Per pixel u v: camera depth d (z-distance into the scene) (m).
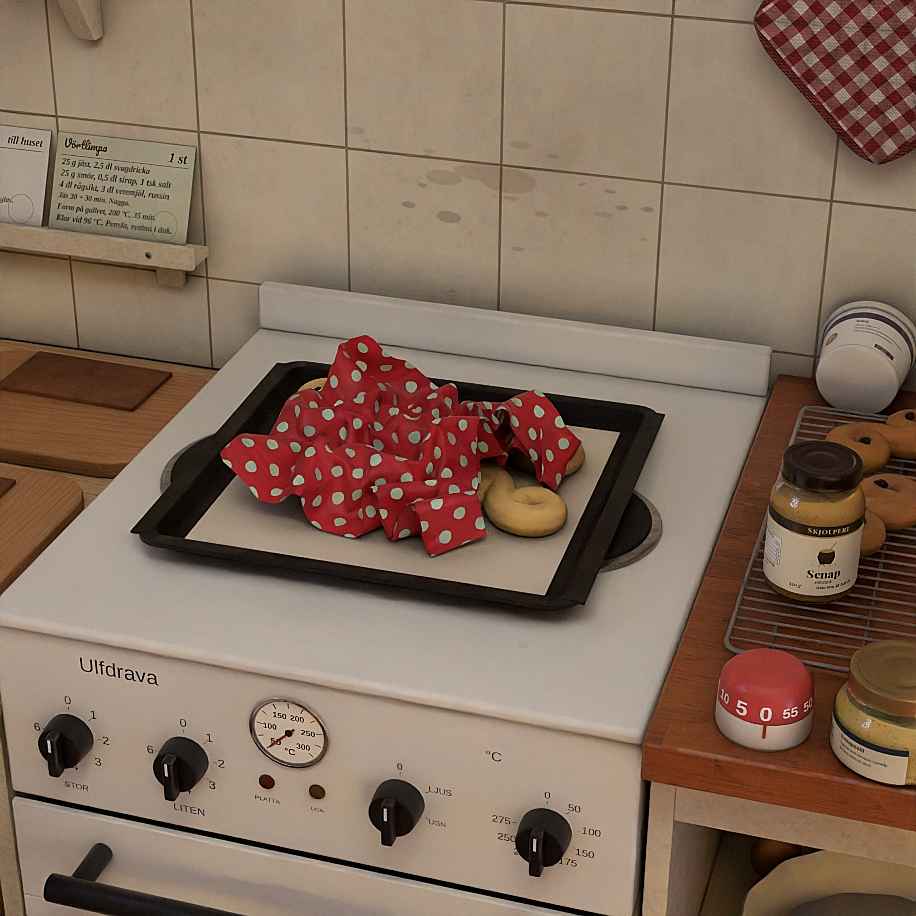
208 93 1.828
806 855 1.618
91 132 1.885
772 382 1.791
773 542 1.387
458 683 1.349
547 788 1.351
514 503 1.504
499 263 1.818
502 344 1.807
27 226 1.899
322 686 1.370
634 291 1.790
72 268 1.964
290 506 1.544
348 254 1.862
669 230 1.752
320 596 1.448
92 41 1.840
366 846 1.426
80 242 1.883
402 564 1.466
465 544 1.493
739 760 1.261
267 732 1.403
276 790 1.428
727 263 1.750
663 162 1.725
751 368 1.743
